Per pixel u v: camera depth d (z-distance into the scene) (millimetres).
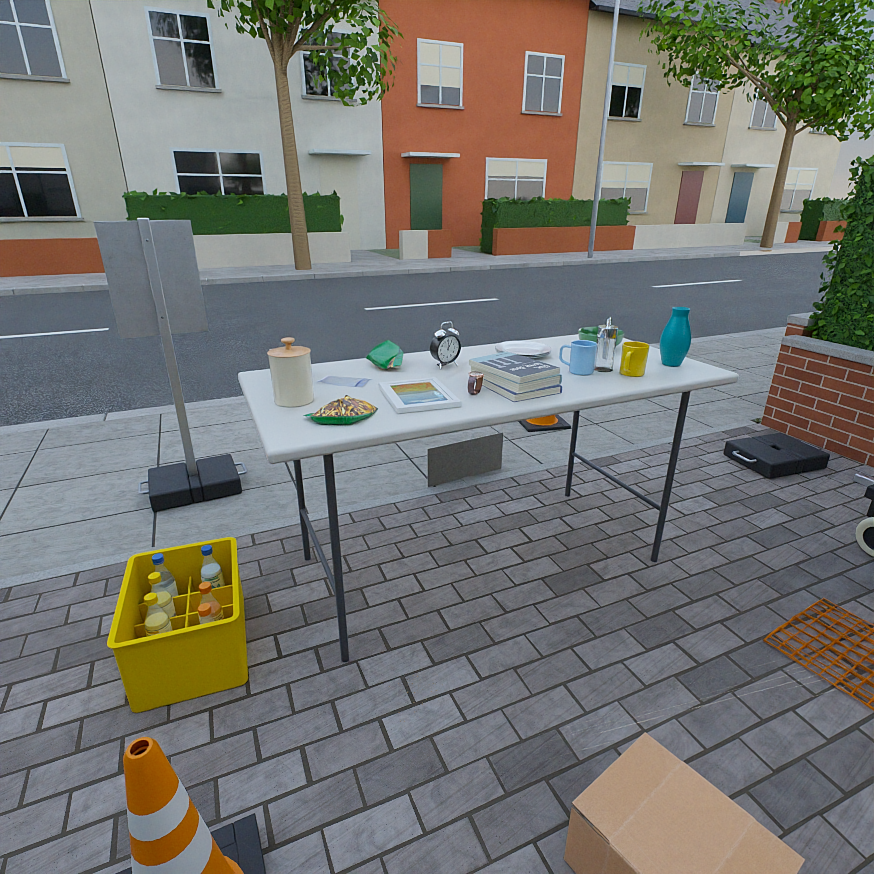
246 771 1310
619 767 1132
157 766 828
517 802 1243
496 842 1166
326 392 1598
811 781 1288
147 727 1420
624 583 1949
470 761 1334
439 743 1377
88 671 1586
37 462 2838
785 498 2505
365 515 2367
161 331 2261
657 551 2042
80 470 2756
